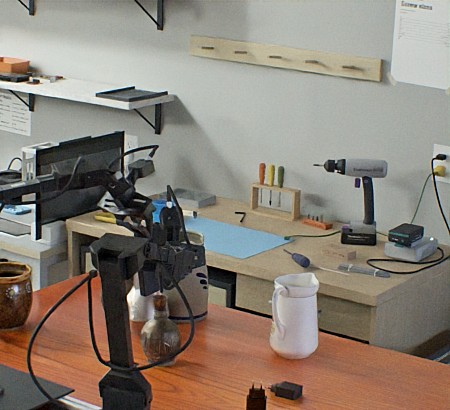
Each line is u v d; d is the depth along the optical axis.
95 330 3.280
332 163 3.878
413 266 3.715
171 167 4.550
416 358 3.155
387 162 4.022
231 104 4.342
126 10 4.541
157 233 2.903
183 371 3.031
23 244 4.120
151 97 4.391
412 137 3.952
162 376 2.997
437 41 3.838
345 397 2.907
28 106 4.886
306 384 2.976
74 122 4.791
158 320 3.048
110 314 2.371
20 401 2.732
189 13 4.376
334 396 2.911
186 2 4.375
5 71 4.785
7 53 4.938
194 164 4.485
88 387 2.916
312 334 3.116
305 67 4.119
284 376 3.020
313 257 3.774
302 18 4.110
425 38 3.860
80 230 4.064
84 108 4.747
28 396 2.761
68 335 3.237
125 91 4.487
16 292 3.210
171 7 4.418
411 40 3.890
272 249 3.841
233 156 4.378
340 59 4.036
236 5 4.254
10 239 4.170
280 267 3.669
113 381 2.435
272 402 2.868
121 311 2.358
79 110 4.764
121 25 4.567
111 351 2.411
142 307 3.221
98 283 3.651
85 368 3.027
